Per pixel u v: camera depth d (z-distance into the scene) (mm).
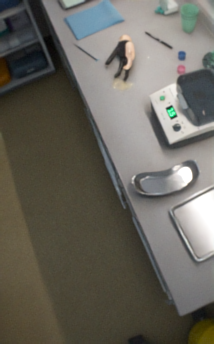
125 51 1146
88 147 2075
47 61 2289
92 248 1825
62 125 2161
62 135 2131
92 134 2108
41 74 2265
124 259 1781
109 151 1049
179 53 1154
